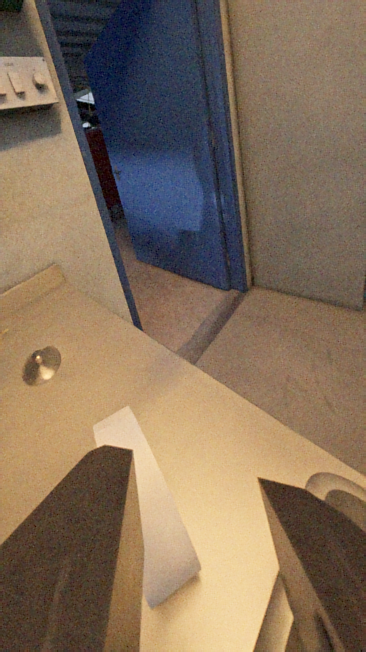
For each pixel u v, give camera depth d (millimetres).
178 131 1214
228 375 912
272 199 1084
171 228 1580
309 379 809
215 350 1033
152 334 1247
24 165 498
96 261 640
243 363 937
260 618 112
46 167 529
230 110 1021
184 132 1185
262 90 948
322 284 1062
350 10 700
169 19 1019
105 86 1575
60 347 344
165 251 1749
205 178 1188
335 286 1024
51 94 474
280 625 95
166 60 1110
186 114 1134
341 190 880
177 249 1616
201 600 121
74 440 215
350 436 646
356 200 858
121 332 332
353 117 782
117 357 291
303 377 821
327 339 920
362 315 967
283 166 997
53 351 331
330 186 901
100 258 648
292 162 966
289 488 52
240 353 982
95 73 1611
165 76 1149
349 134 805
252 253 1275
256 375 878
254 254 1268
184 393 223
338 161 854
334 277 1013
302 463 156
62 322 403
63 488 56
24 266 518
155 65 1173
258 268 1283
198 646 111
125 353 293
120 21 1250
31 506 180
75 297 473
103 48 1444
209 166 1141
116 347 308
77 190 584
